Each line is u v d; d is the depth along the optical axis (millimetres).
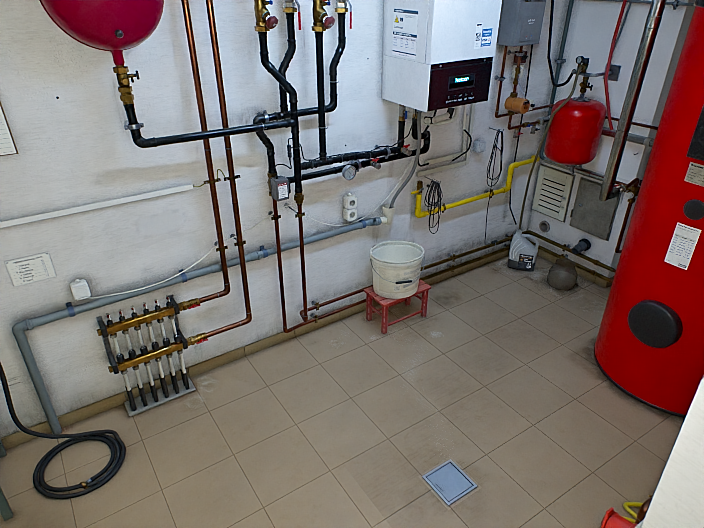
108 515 2244
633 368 2777
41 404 2522
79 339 2530
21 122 2047
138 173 2361
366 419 2698
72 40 2030
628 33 3203
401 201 3337
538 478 2399
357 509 2259
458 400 2819
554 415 2730
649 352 2676
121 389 2769
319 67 2457
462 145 3422
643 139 3203
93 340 2571
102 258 2429
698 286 2404
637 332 2649
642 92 3225
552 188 3927
